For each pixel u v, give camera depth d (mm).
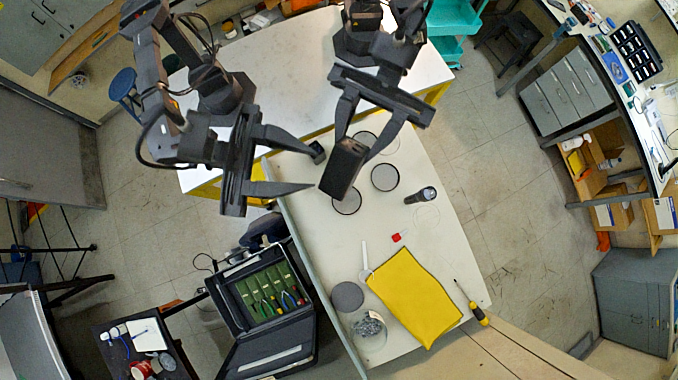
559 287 1471
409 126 718
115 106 1638
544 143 1628
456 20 1364
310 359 638
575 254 1522
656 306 759
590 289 1455
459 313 611
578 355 1323
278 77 738
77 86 1108
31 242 1405
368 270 630
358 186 681
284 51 758
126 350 687
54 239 1442
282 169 687
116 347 684
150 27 284
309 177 684
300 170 687
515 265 1514
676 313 596
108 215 1524
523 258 1523
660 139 805
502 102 1759
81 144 1423
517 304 1455
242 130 317
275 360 730
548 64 1688
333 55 756
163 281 1449
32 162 852
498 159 1664
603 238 1542
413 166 694
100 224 1506
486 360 454
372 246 651
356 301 608
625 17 801
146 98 275
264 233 1160
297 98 724
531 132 1716
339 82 313
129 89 1271
